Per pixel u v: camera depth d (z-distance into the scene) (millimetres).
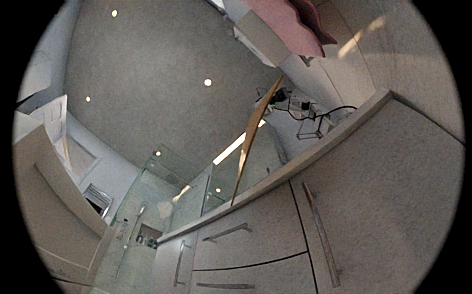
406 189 130
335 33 255
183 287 369
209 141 2177
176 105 1825
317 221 200
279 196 352
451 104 63
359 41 202
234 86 1690
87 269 312
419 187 111
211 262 371
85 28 943
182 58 1461
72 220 303
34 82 578
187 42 1350
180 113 1897
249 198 421
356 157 241
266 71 1572
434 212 74
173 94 1730
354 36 203
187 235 590
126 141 2172
